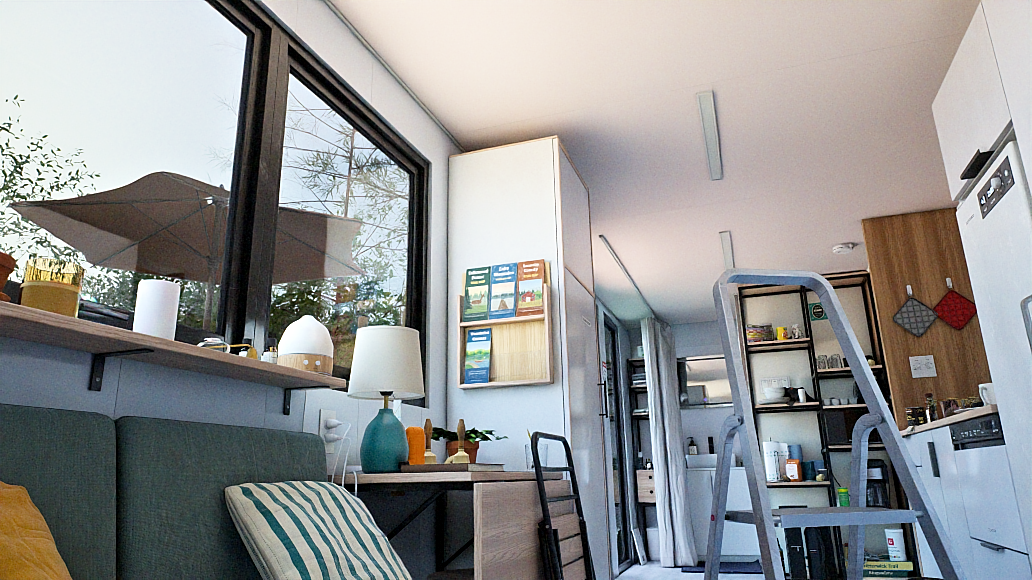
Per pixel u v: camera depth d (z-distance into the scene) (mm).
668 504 5567
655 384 5837
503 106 2650
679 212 3758
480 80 2474
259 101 1747
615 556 5053
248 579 1287
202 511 1228
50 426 1010
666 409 5780
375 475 1633
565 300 2487
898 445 1802
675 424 5750
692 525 5587
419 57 2331
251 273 1617
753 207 3709
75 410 1085
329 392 1838
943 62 2419
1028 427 1863
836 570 4639
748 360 5014
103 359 1193
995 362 2055
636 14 2137
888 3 2107
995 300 1998
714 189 3464
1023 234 1753
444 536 2399
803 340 4920
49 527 958
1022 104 1688
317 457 1609
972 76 1992
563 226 2599
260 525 1241
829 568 4640
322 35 2003
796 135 2925
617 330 6277
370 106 2249
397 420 1730
